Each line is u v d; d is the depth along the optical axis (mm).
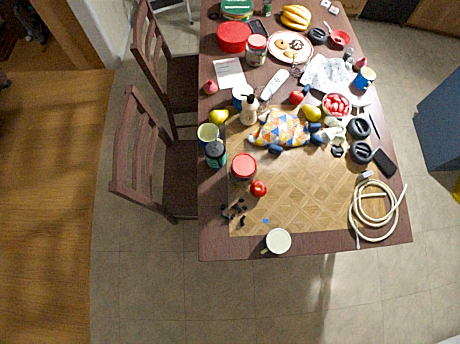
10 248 1573
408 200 1721
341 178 982
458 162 1594
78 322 1438
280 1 1322
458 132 1434
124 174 841
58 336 1397
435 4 1906
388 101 1996
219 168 977
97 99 1972
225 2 1226
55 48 2191
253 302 1512
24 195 1706
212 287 1540
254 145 1023
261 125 1043
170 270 1569
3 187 1723
